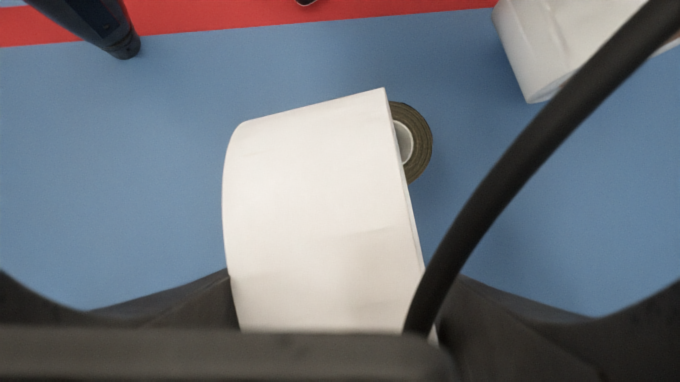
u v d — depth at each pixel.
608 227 0.341
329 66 0.341
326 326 0.125
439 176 0.338
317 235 0.124
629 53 0.059
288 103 0.337
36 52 0.331
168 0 0.339
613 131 0.348
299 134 0.141
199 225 0.326
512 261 0.335
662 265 0.341
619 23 0.238
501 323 0.091
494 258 0.335
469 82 0.346
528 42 0.276
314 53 0.342
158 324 0.082
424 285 0.085
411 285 0.120
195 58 0.337
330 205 0.126
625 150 0.347
